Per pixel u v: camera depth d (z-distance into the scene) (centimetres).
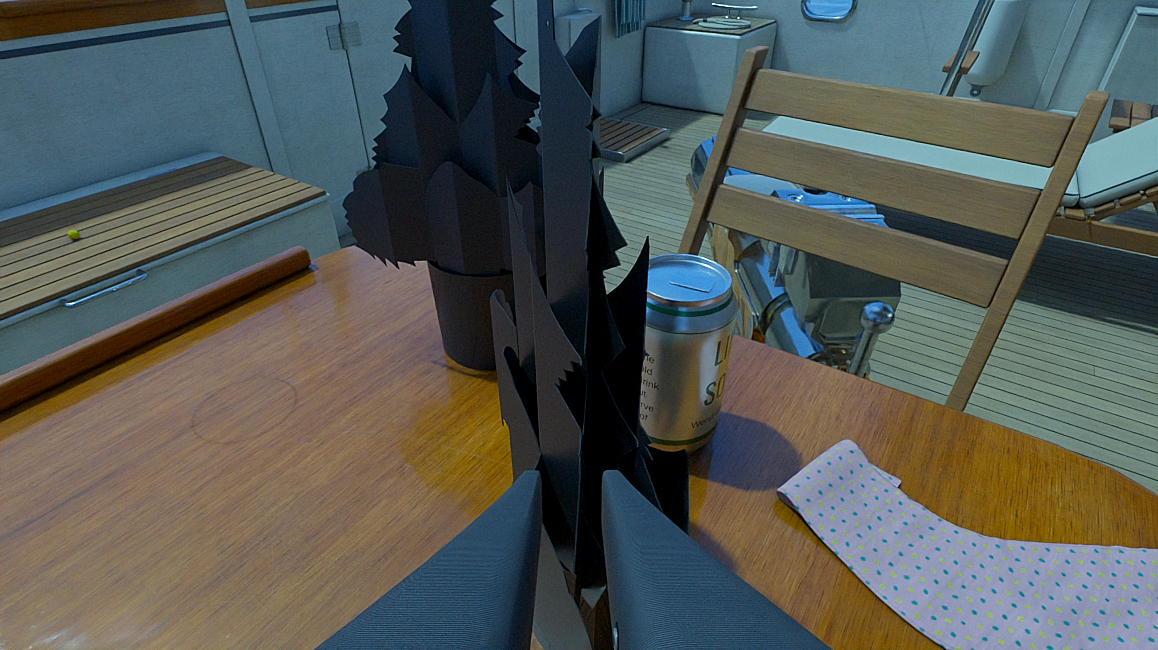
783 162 90.3
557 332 16.7
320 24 200.4
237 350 49.5
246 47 182.7
